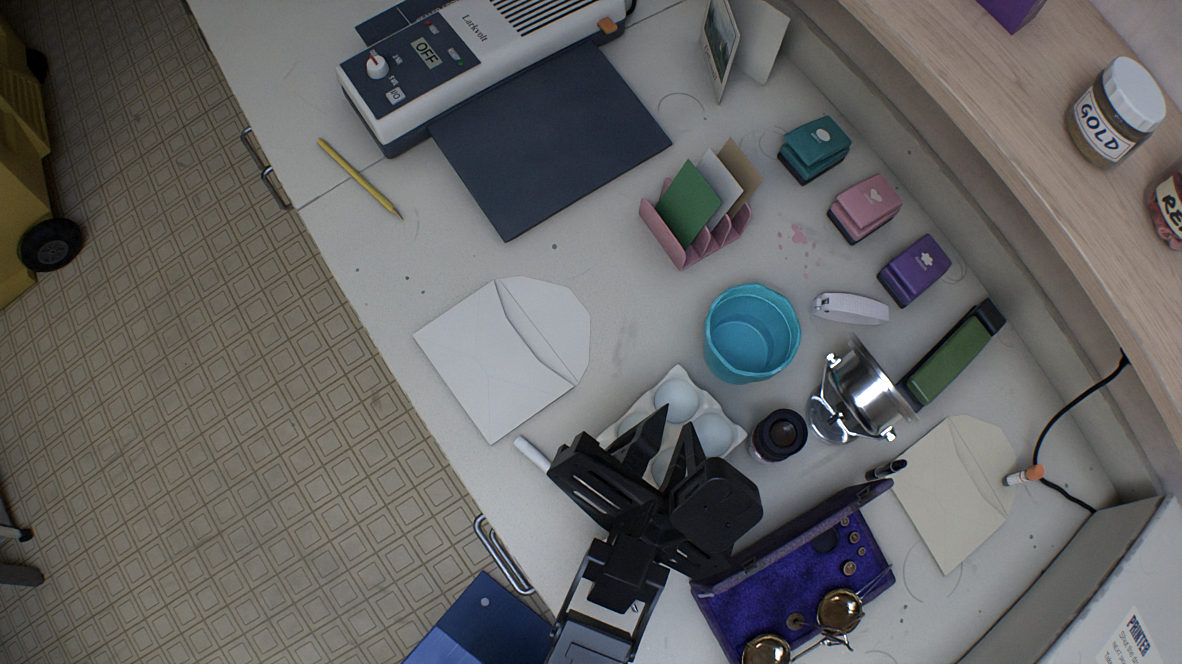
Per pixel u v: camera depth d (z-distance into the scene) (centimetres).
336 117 92.1
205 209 187.3
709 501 45.6
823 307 82.5
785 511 77.9
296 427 169.9
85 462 165.0
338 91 93.4
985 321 80.8
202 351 175.1
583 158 88.8
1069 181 43.6
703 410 77.9
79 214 187.0
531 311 84.3
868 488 65.1
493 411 80.3
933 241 83.0
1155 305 40.9
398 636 155.8
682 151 91.1
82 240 178.9
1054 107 45.6
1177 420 39.0
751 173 79.0
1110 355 71.8
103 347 174.7
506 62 87.1
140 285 180.3
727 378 80.7
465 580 160.2
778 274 86.3
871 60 84.2
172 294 179.6
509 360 82.1
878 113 86.8
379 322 83.7
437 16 87.8
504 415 80.2
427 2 93.9
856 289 86.0
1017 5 45.0
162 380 172.5
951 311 85.4
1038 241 75.1
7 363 172.4
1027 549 76.2
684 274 86.1
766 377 75.2
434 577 160.3
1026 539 76.6
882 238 88.2
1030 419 81.2
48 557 156.4
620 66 95.0
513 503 77.9
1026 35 47.8
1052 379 82.0
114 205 187.8
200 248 183.7
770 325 80.9
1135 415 71.4
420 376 81.9
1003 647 65.7
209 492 164.3
